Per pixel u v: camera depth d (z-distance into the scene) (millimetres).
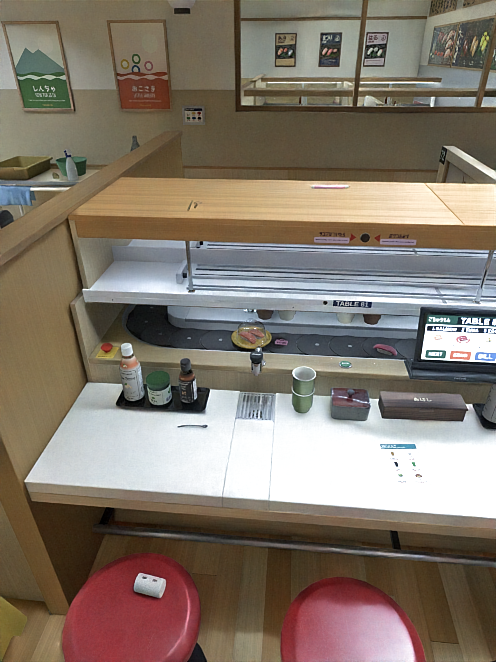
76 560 1621
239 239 1403
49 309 1357
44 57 3632
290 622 1172
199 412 1467
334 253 1656
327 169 3853
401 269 1663
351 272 1654
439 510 1150
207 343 1669
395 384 1499
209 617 1607
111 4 3407
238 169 3930
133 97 3723
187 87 3650
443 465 1275
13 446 1206
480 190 1638
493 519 1134
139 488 1212
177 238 1421
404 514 1156
